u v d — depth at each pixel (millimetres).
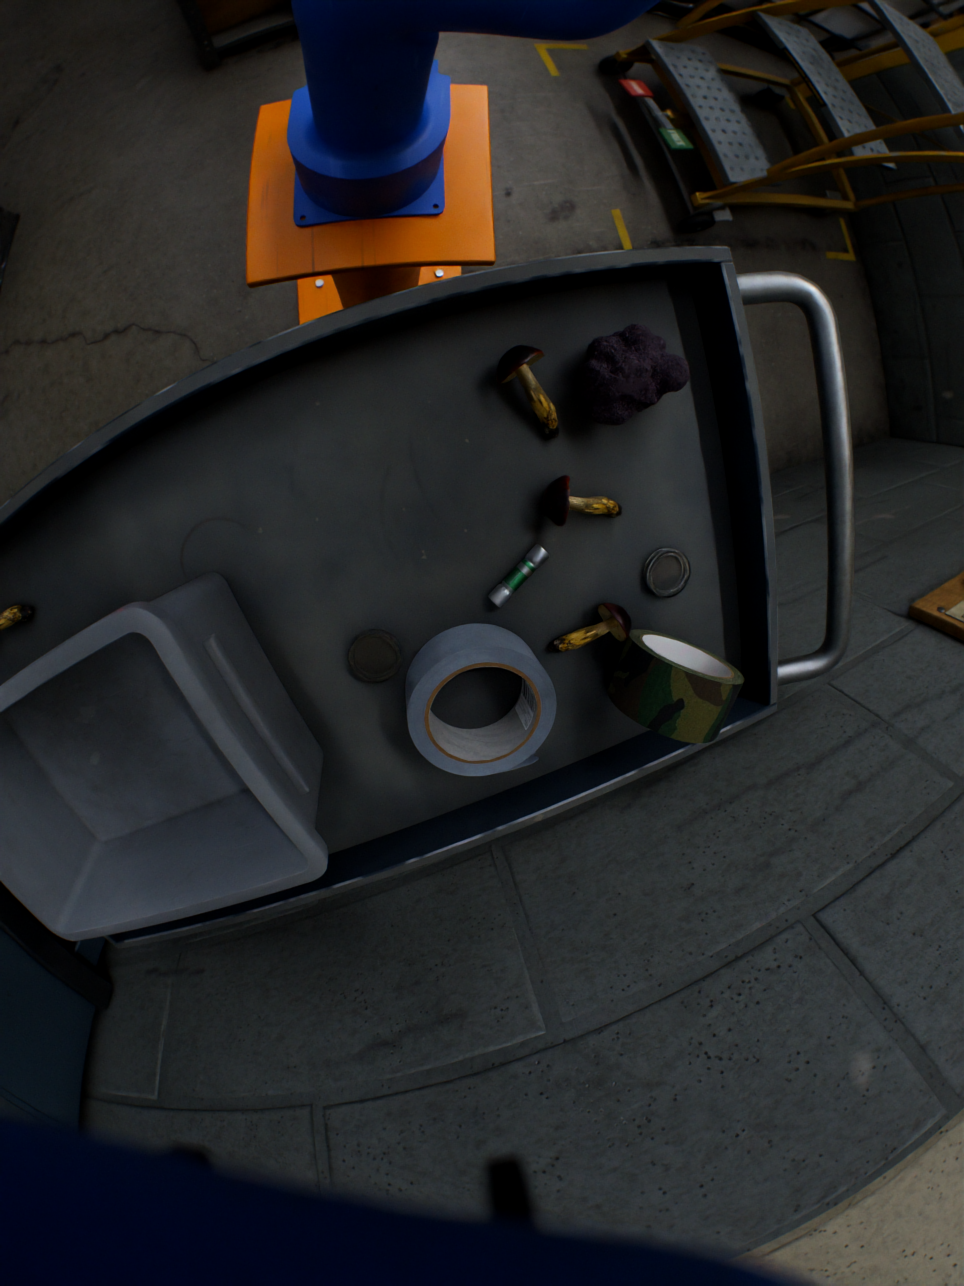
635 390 266
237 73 380
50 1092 162
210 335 758
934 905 245
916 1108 136
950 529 674
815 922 281
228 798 346
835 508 337
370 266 306
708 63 472
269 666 314
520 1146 207
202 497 261
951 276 752
